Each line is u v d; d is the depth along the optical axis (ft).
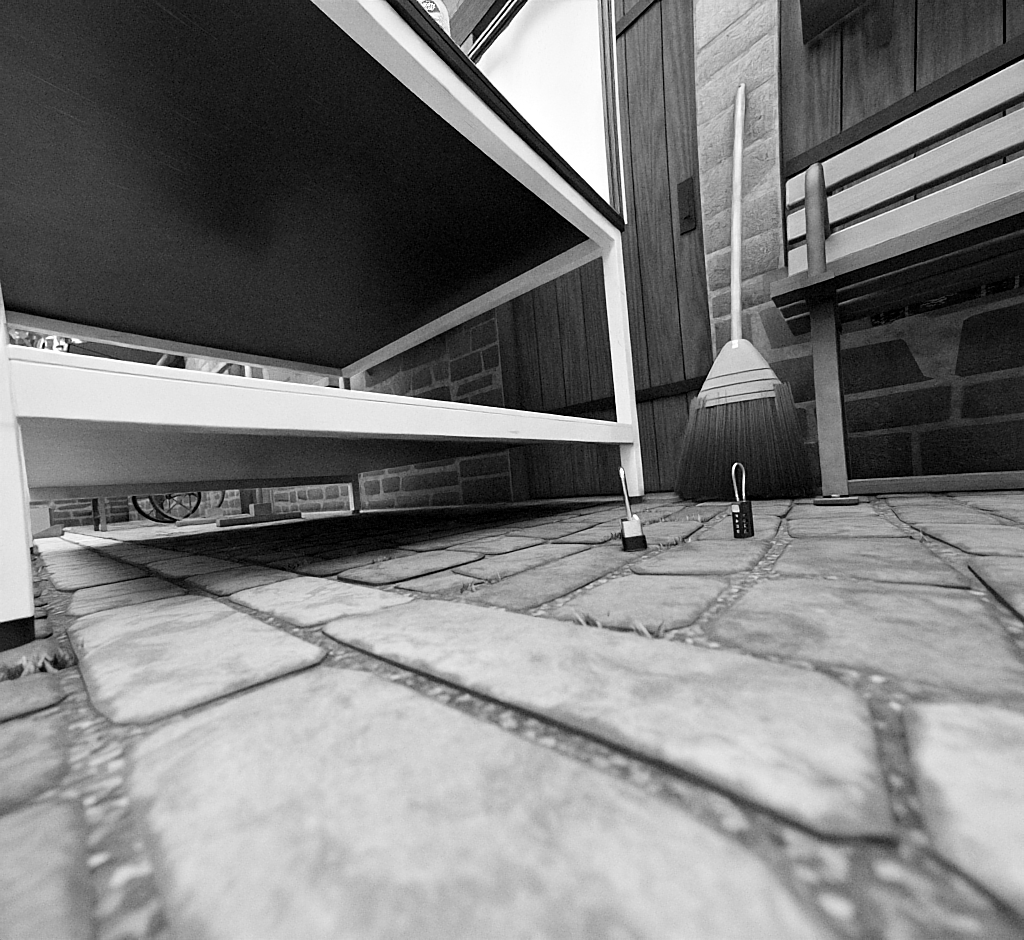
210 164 2.918
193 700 0.671
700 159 4.407
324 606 1.172
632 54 5.260
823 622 0.756
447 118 2.533
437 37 2.287
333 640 0.918
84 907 0.352
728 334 4.299
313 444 3.098
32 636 1.110
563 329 6.101
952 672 0.574
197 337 5.687
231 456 3.371
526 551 1.812
